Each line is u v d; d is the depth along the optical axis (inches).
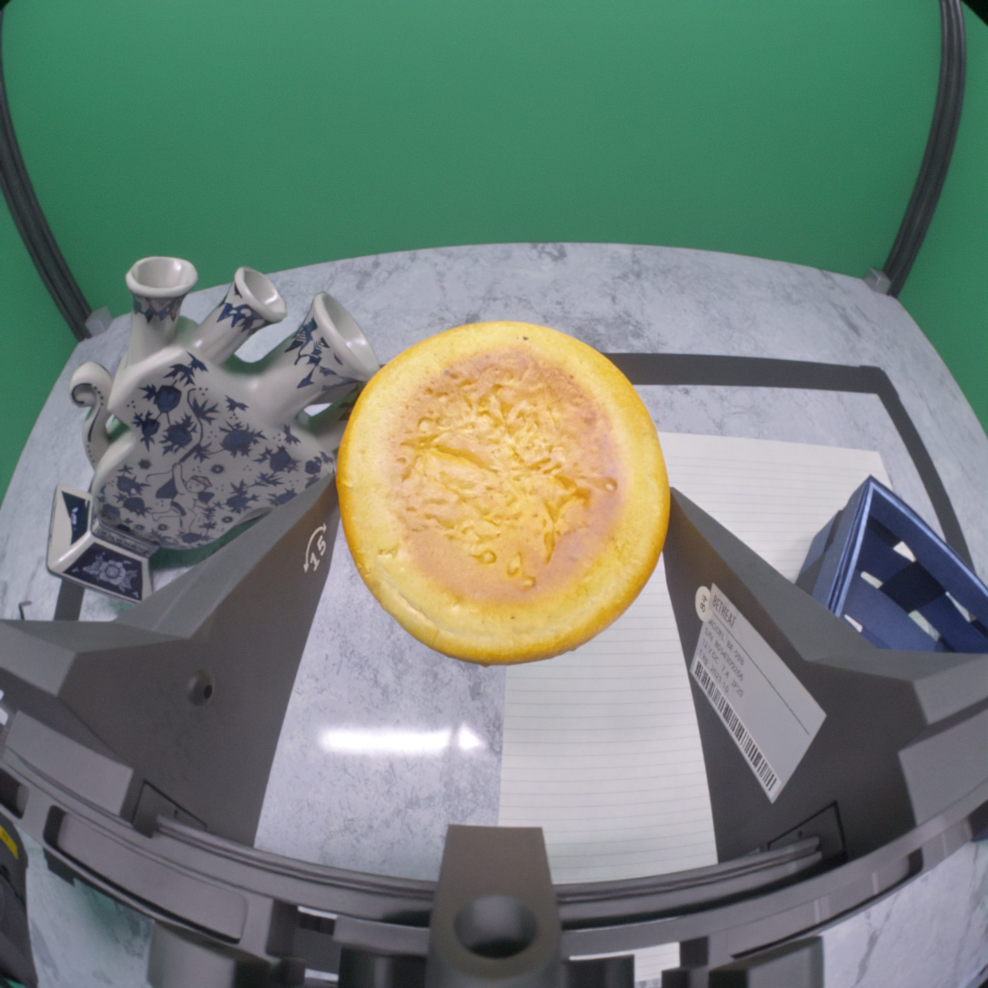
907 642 9.89
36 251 13.31
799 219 17.18
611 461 3.82
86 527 9.22
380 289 17.96
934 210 13.14
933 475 12.83
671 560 4.02
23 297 13.55
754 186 16.12
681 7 9.21
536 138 15.11
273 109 12.66
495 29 10.91
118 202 13.95
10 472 14.14
